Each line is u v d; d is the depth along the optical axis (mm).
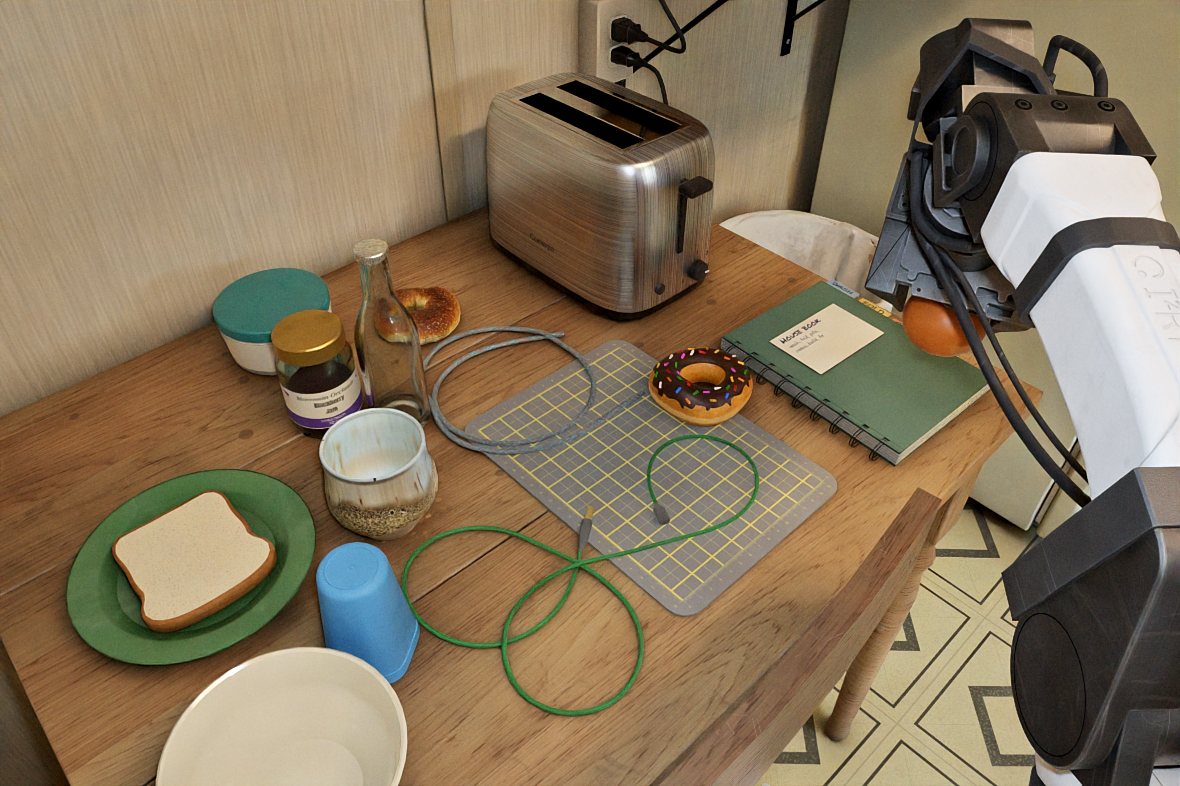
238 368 902
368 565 593
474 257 1067
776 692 470
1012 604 351
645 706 624
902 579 603
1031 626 338
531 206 970
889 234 611
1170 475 270
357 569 591
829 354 902
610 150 872
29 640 652
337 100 945
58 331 853
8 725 1043
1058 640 318
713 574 710
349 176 1005
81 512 751
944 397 855
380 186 1043
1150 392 302
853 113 1531
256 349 861
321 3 876
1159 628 270
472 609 684
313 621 673
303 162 954
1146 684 282
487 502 769
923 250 579
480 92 1077
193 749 545
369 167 1019
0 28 690
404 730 537
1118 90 1192
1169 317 320
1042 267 367
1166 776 321
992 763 1352
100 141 792
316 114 936
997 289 561
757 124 1539
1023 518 1656
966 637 1528
